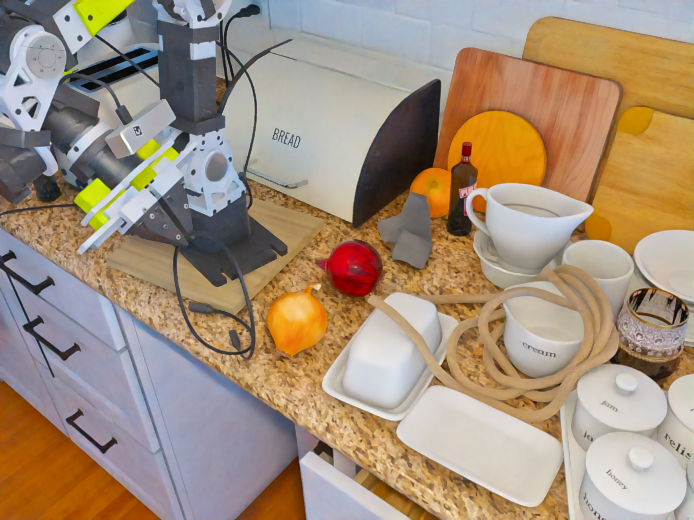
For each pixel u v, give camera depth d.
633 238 0.980
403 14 1.165
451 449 0.724
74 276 1.024
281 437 1.691
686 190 0.921
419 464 0.717
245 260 0.966
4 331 1.618
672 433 0.687
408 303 0.822
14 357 1.695
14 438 1.872
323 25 1.292
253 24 1.407
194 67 0.824
